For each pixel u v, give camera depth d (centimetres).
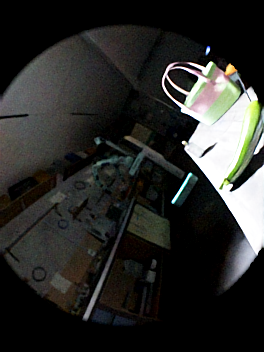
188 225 137.5
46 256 108.8
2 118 86.3
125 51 211.7
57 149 222.1
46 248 116.0
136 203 167.8
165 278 111.6
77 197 206.7
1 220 96.5
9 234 100.8
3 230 99.1
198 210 134.7
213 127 43.5
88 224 154.7
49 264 103.6
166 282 105.5
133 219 140.5
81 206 174.8
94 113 280.3
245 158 17.7
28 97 104.9
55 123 177.9
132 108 425.4
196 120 324.8
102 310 54.5
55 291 84.4
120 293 111.1
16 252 92.0
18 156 135.7
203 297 58.6
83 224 150.9
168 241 133.6
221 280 56.4
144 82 373.8
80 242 145.8
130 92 401.9
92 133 334.6
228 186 23.1
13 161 130.2
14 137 115.6
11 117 96.3
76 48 114.8
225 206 95.1
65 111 183.8
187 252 109.6
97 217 171.3
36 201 156.9
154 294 82.7
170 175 326.4
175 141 439.7
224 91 30.9
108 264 83.0
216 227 92.7
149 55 322.8
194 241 110.3
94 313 51.0
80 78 164.1
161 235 137.5
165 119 415.2
